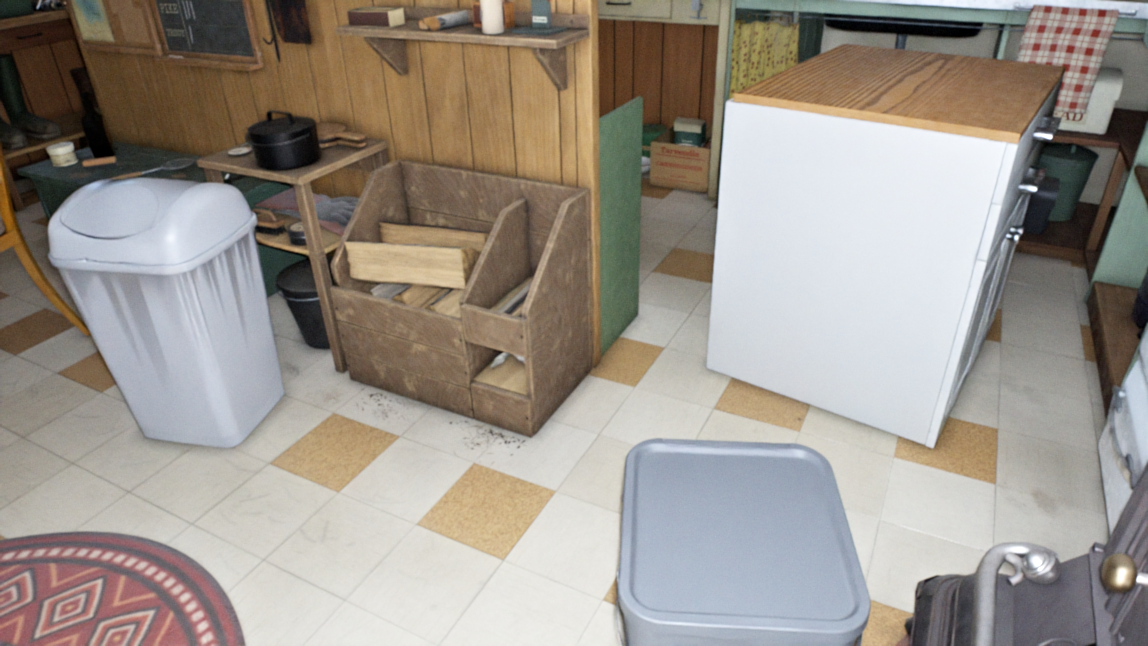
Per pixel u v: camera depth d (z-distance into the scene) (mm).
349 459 1814
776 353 1954
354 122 2123
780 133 1687
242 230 1727
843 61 2004
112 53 2484
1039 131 1631
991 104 1588
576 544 1563
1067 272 2589
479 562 1525
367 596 1455
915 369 1735
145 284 1597
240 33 2149
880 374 1796
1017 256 2708
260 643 1364
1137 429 1363
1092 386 1999
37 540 1588
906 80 1796
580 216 1836
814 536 1135
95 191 1637
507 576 1492
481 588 1468
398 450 1839
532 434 1867
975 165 1468
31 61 3694
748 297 1932
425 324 1851
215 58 2238
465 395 1908
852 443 1822
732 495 1217
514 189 1938
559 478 1740
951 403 1853
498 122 1893
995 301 2123
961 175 1492
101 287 1627
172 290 1593
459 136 1971
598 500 1674
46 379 2145
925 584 1209
